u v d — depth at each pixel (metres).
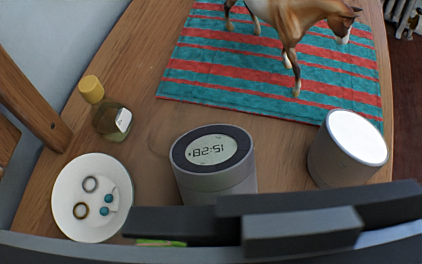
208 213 0.062
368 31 0.415
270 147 0.349
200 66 0.408
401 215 0.055
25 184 0.381
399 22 1.401
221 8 0.461
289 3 0.279
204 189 0.264
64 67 0.414
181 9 0.476
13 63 0.248
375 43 0.408
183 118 0.379
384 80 0.375
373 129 0.283
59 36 0.382
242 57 0.408
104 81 0.421
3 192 0.336
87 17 0.430
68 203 0.330
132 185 0.319
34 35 0.333
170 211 0.063
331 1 0.241
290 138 0.351
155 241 0.304
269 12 0.305
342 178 0.270
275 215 0.053
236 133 0.299
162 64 0.423
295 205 0.055
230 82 0.391
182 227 0.058
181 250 0.053
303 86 0.377
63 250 0.051
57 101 0.419
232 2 0.364
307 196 0.058
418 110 1.245
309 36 0.417
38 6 0.321
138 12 0.485
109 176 0.342
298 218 0.052
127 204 0.315
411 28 1.397
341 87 0.371
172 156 0.285
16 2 0.281
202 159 0.280
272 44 0.415
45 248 0.051
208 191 0.265
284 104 0.368
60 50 0.394
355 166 0.240
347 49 0.400
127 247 0.053
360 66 0.384
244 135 0.292
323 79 0.379
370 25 0.427
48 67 0.379
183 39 0.435
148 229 0.058
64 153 0.374
